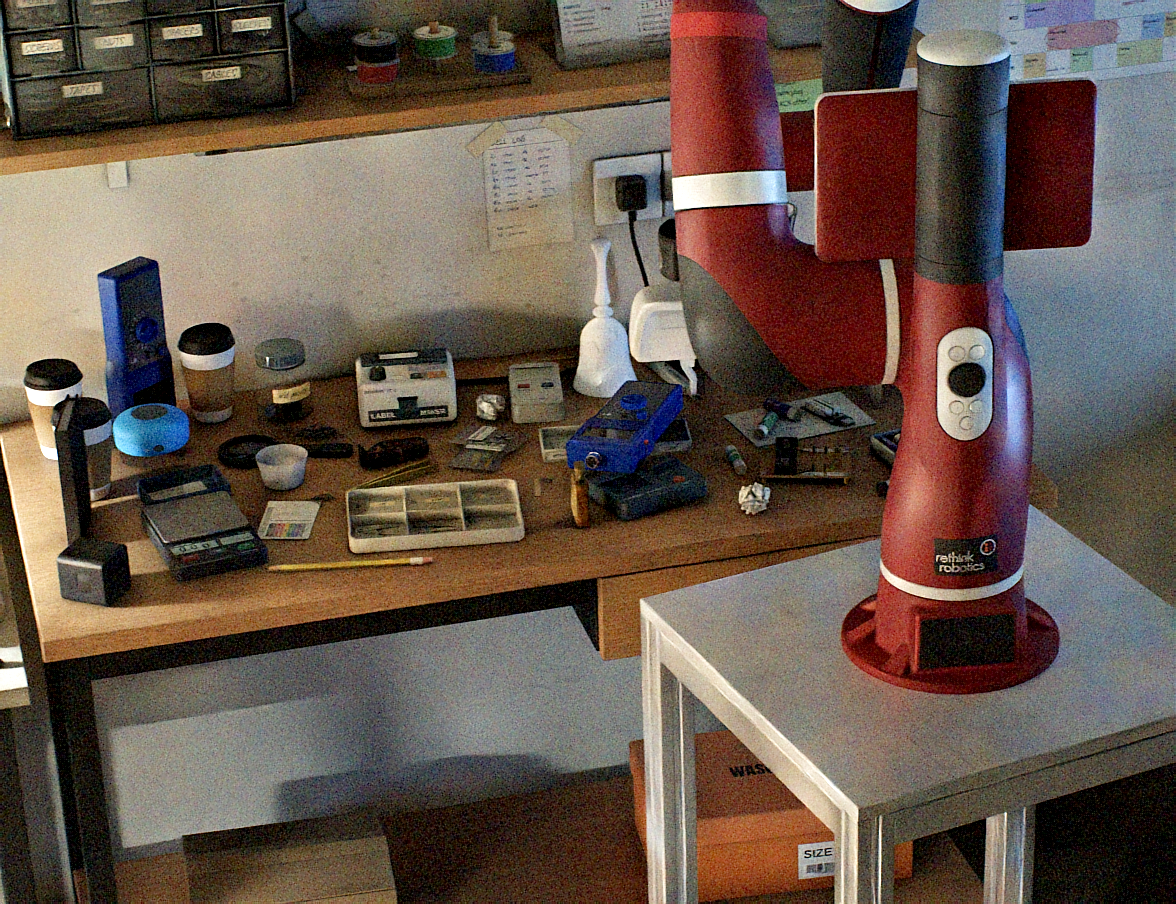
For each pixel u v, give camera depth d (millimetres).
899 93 2605
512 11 3396
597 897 3547
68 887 3732
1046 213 2662
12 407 3442
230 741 3704
